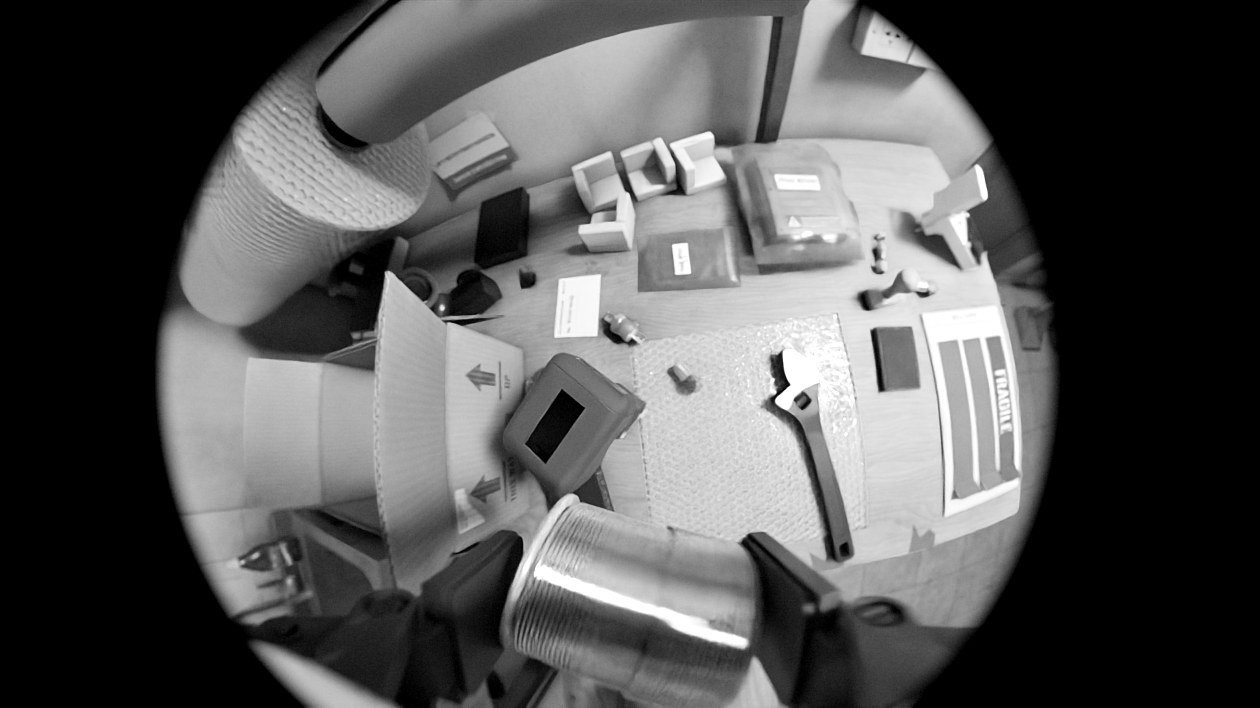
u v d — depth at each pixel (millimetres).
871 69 201
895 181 304
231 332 435
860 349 306
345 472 384
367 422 444
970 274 254
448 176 435
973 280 251
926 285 267
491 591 56
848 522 270
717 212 384
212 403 375
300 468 314
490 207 476
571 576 56
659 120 368
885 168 310
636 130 388
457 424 284
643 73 286
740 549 67
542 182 495
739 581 57
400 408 176
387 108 137
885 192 309
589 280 423
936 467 250
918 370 269
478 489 298
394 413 167
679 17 109
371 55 95
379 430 147
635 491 364
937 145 275
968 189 172
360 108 127
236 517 379
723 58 252
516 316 454
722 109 338
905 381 273
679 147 357
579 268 433
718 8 97
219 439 383
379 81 113
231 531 353
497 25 100
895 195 303
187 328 306
